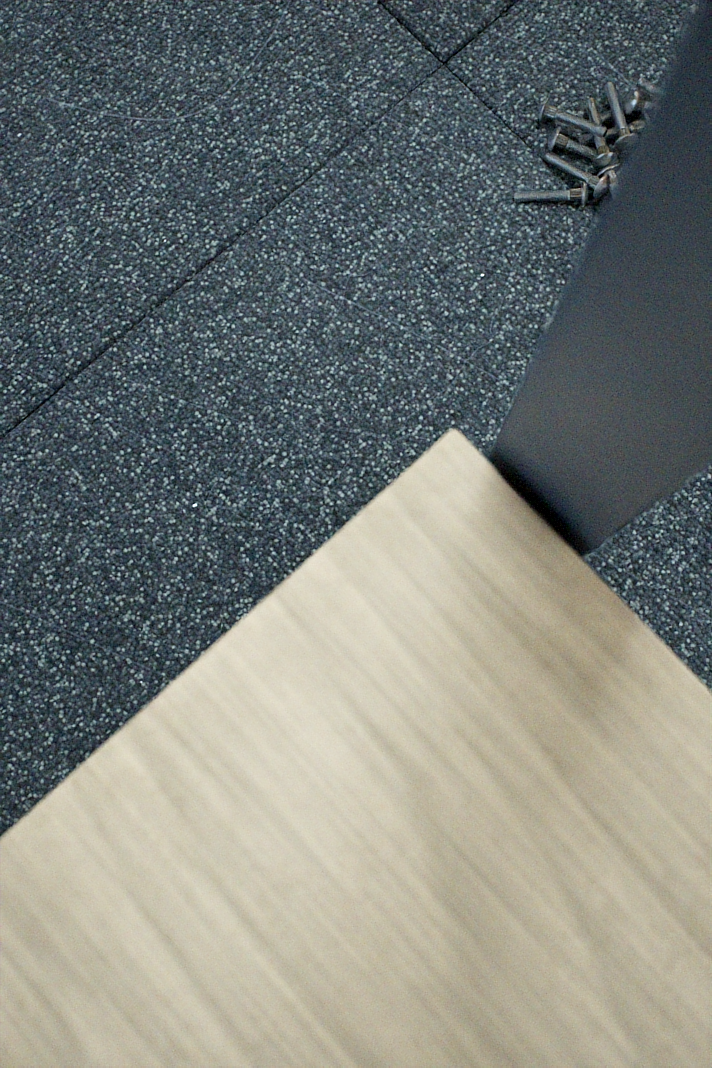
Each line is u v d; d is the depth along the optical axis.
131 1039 0.243
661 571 0.553
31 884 0.249
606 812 0.252
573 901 0.248
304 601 0.262
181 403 0.572
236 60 0.611
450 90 0.607
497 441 0.269
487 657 0.259
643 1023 0.243
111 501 0.562
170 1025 0.243
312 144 0.601
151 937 0.247
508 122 0.604
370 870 0.249
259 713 0.257
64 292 0.584
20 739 0.538
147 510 0.561
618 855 0.250
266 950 0.246
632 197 0.138
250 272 0.586
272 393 0.573
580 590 0.262
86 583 0.553
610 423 0.200
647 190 0.135
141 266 0.587
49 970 0.245
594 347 0.181
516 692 0.257
